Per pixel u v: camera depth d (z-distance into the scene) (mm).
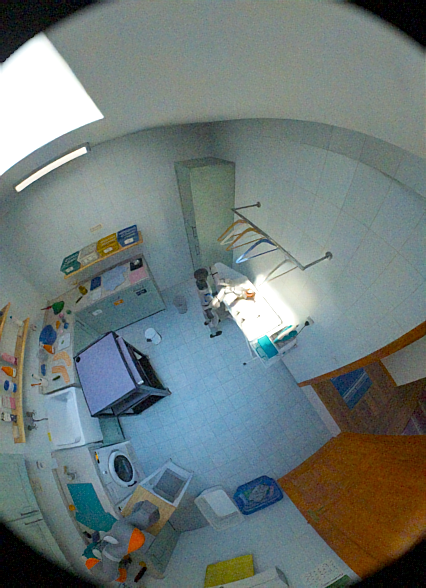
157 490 1134
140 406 1706
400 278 558
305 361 1692
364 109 152
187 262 2887
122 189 1505
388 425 1356
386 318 694
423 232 374
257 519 773
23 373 906
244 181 1415
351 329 981
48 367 1240
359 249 743
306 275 1250
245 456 1483
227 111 597
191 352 2365
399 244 510
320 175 745
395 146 302
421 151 176
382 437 833
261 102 354
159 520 507
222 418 1804
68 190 1140
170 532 644
